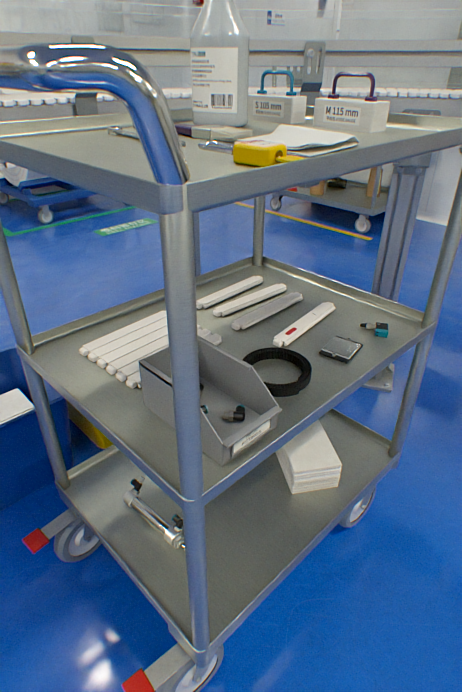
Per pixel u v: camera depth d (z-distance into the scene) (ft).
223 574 2.511
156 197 1.047
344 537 3.388
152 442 1.900
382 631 2.831
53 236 9.120
